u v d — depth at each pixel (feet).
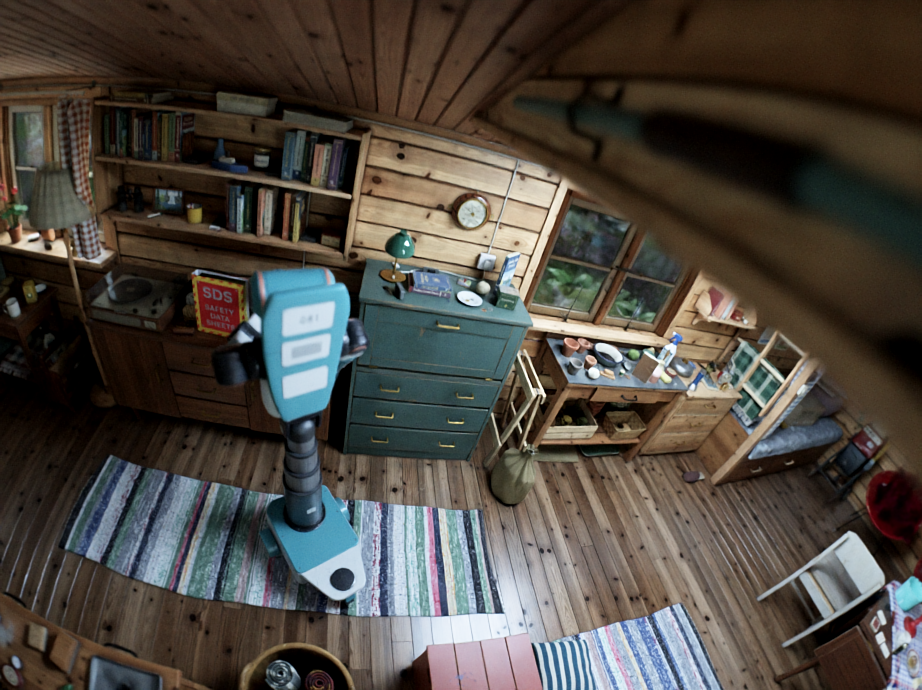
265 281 3.005
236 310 4.964
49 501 3.456
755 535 7.270
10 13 1.157
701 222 1.008
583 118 1.432
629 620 5.138
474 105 3.825
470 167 5.694
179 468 5.210
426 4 1.890
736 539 7.099
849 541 4.422
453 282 6.241
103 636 2.465
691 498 8.045
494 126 3.261
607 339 7.739
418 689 3.437
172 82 4.047
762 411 7.618
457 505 6.550
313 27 2.363
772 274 0.763
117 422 5.294
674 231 1.052
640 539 6.753
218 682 2.827
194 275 4.611
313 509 4.503
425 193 5.785
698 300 8.075
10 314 3.827
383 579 4.958
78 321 5.307
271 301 2.706
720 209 0.942
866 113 0.554
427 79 3.262
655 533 6.951
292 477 4.050
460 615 4.783
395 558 5.320
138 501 4.375
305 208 5.398
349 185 5.276
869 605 4.157
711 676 4.184
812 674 3.885
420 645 4.231
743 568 6.376
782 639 4.758
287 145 4.499
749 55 0.838
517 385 8.437
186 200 5.025
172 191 4.731
